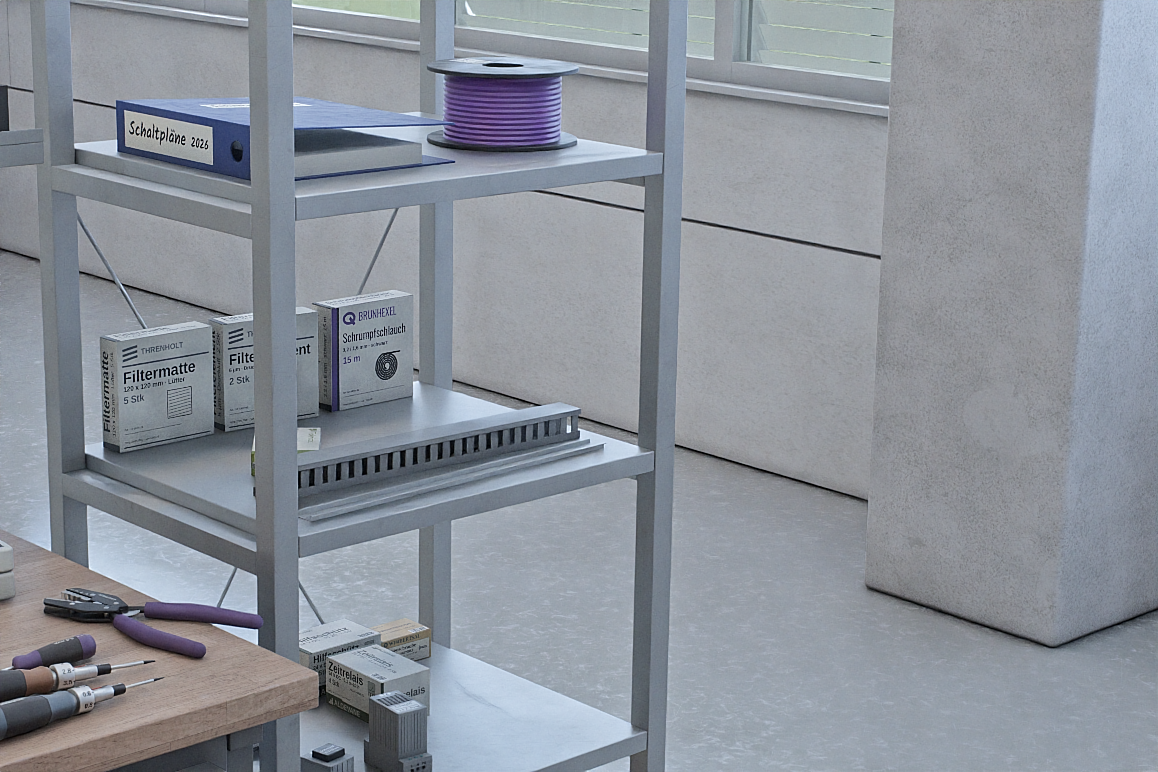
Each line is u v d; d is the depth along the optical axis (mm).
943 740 4630
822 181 6149
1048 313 5011
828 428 6267
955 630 5251
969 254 5142
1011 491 5157
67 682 2425
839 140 6085
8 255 9273
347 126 2775
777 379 6377
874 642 5165
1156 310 5160
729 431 6542
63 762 2294
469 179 2802
